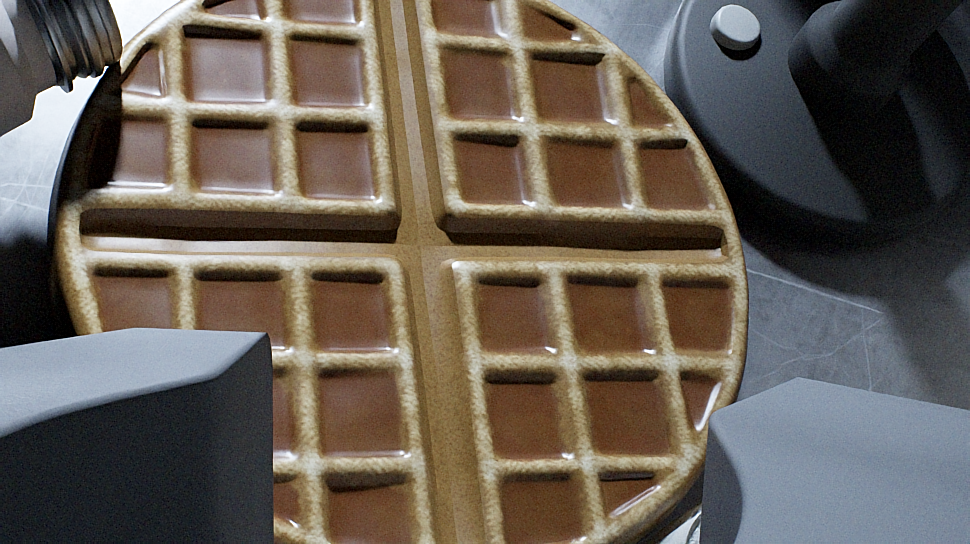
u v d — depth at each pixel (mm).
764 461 91
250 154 389
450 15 427
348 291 379
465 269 389
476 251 397
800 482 87
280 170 387
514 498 366
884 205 470
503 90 420
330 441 360
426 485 360
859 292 470
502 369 380
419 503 357
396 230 393
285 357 364
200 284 369
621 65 433
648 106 431
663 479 379
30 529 92
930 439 105
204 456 109
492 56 423
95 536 98
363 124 401
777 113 471
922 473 93
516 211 402
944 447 103
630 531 370
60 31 364
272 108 394
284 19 408
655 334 397
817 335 458
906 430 107
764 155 465
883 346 463
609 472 376
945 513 84
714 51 478
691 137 428
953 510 85
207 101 391
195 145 385
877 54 455
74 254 361
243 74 399
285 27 407
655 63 487
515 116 417
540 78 425
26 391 98
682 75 473
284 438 357
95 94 382
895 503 85
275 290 373
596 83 431
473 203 400
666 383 391
